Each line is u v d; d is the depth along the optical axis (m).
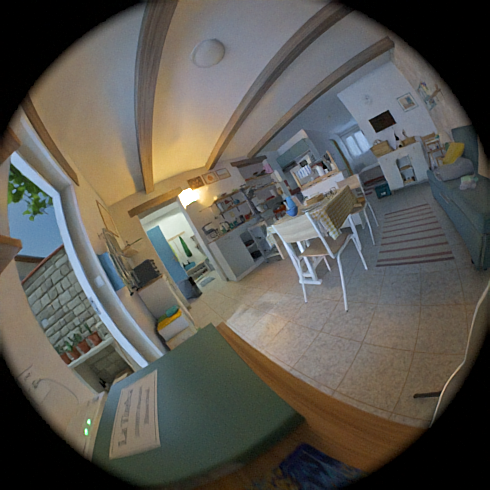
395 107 1.168
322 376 0.587
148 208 2.585
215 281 3.670
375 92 1.276
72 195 0.821
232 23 0.373
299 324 1.098
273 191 4.182
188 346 0.256
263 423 0.077
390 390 0.266
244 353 0.225
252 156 3.751
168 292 1.758
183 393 0.142
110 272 0.995
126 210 2.371
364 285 1.001
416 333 0.381
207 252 3.191
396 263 0.897
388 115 1.358
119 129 1.025
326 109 2.584
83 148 0.857
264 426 0.073
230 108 1.704
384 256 1.081
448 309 0.276
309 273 1.499
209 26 0.365
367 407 0.275
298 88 1.611
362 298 0.907
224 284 3.104
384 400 0.247
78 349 1.019
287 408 0.083
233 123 1.959
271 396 0.103
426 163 1.146
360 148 4.890
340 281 1.257
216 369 0.172
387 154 1.741
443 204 0.667
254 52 0.782
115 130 0.998
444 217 0.669
